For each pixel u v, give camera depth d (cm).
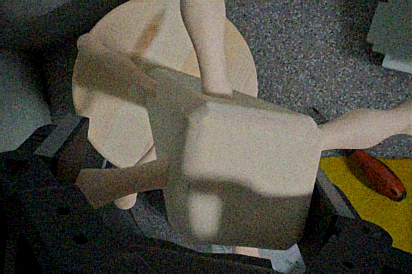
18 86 69.8
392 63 46.7
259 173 12.6
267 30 55.0
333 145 16.0
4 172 9.6
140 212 66.2
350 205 13.8
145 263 6.7
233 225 12.7
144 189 15.1
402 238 48.8
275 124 12.5
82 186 14.3
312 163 12.9
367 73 49.7
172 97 17.6
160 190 64.2
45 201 8.1
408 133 16.6
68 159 12.3
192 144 12.2
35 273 8.7
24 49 71.4
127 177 14.8
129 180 14.8
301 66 53.2
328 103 51.9
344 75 50.9
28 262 8.5
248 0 56.0
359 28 49.8
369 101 49.7
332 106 51.7
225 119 12.2
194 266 8.3
